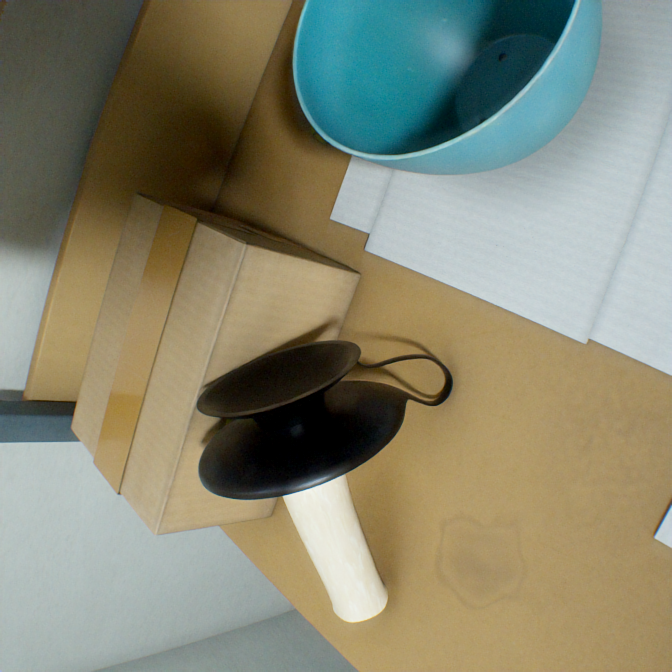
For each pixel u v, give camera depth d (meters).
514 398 0.360
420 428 0.404
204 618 0.933
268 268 0.381
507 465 0.358
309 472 0.302
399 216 0.427
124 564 0.750
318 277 0.416
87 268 0.515
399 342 0.421
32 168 0.468
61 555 0.667
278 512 0.487
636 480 0.304
